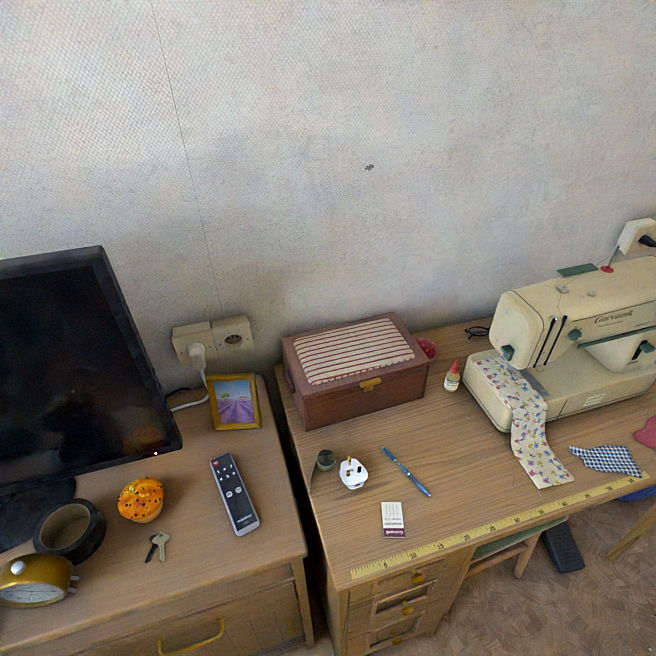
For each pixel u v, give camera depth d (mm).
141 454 791
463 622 1259
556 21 749
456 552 719
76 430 706
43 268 525
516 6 714
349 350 900
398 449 861
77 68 597
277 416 1207
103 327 600
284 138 738
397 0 659
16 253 727
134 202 732
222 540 749
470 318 1185
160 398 719
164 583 699
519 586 1329
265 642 1104
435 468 827
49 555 643
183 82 644
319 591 1305
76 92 614
